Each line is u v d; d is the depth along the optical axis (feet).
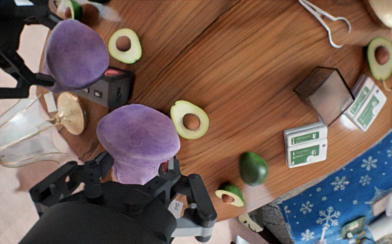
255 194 1.360
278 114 1.043
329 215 2.092
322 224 2.083
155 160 0.502
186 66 1.096
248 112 1.102
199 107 1.188
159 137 0.560
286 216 2.896
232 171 1.326
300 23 0.771
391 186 1.365
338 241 2.016
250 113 1.100
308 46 0.812
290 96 0.973
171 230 0.263
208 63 1.049
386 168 1.628
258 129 1.127
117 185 0.360
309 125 0.982
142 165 0.506
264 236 4.577
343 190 2.211
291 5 0.742
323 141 0.926
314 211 2.428
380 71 0.586
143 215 0.279
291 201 3.102
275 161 1.182
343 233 1.896
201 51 1.029
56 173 0.335
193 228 0.286
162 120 0.630
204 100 1.157
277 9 0.782
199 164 1.387
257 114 1.088
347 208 1.881
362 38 0.640
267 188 1.300
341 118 0.897
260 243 4.203
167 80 1.174
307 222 2.360
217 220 1.642
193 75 1.109
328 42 0.752
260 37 0.889
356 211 1.718
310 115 0.972
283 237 5.157
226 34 0.941
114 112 0.584
